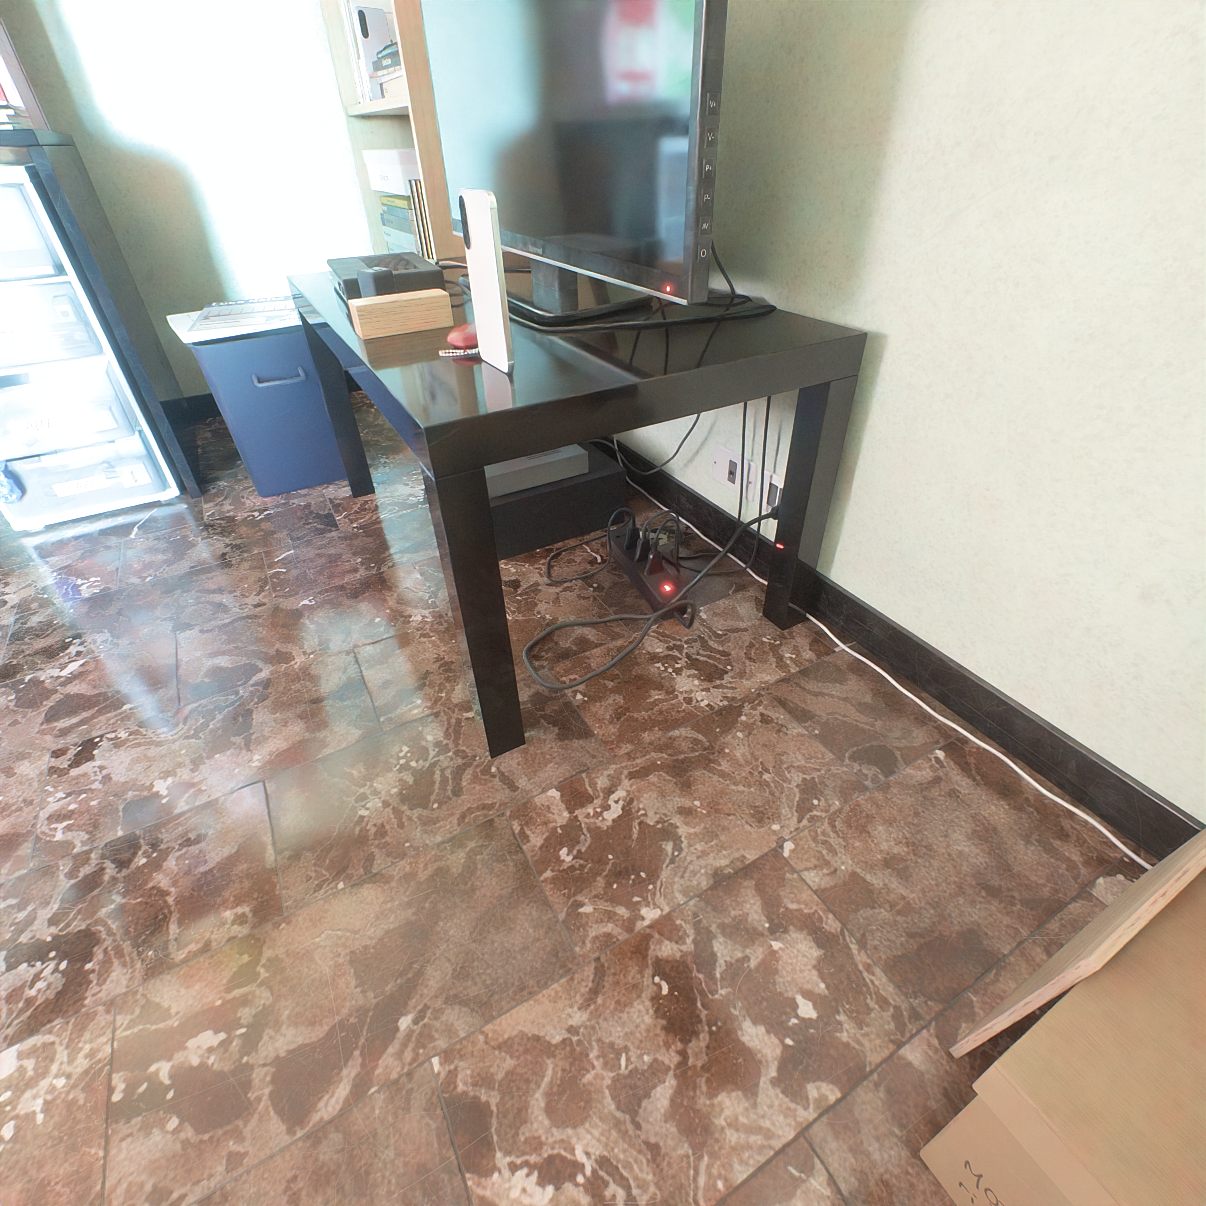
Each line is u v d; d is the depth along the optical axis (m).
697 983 0.592
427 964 0.612
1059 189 0.577
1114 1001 0.399
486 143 0.961
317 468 1.440
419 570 1.170
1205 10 0.465
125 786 0.791
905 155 0.688
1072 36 0.535
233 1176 0.490
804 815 0.734
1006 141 0.602
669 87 0.588
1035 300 0.622
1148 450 0.580
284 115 1.594
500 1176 0.486
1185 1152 0.340
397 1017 0.576
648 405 0.647
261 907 0.662
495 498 1.138
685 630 1.010
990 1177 0.420
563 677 0.930
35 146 1.040
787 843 0.706
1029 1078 0.368
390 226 1.626
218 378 1.248
